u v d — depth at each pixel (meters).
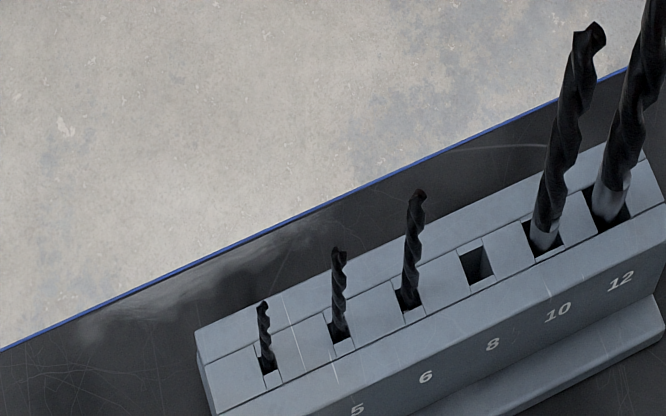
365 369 0.430
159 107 1.629
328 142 1.610
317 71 1.647
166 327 0.490
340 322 0.424
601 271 0.443
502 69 1.648
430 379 0.448
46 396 0.479
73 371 0.483
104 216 1.573
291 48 1.660
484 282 0.441
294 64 1.651
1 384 0.481
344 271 0.443
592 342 0.476
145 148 1.607
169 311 0.492
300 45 1.661
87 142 1.611
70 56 1.657
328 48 1.660
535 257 0.451
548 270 0.443
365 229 0.504
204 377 0.447
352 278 0.442
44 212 1.575
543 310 0.446
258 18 1.677
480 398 0.468
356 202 0.509
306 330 0.435
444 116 1.623
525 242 0.447
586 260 0.444
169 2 1.686
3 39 1.667
